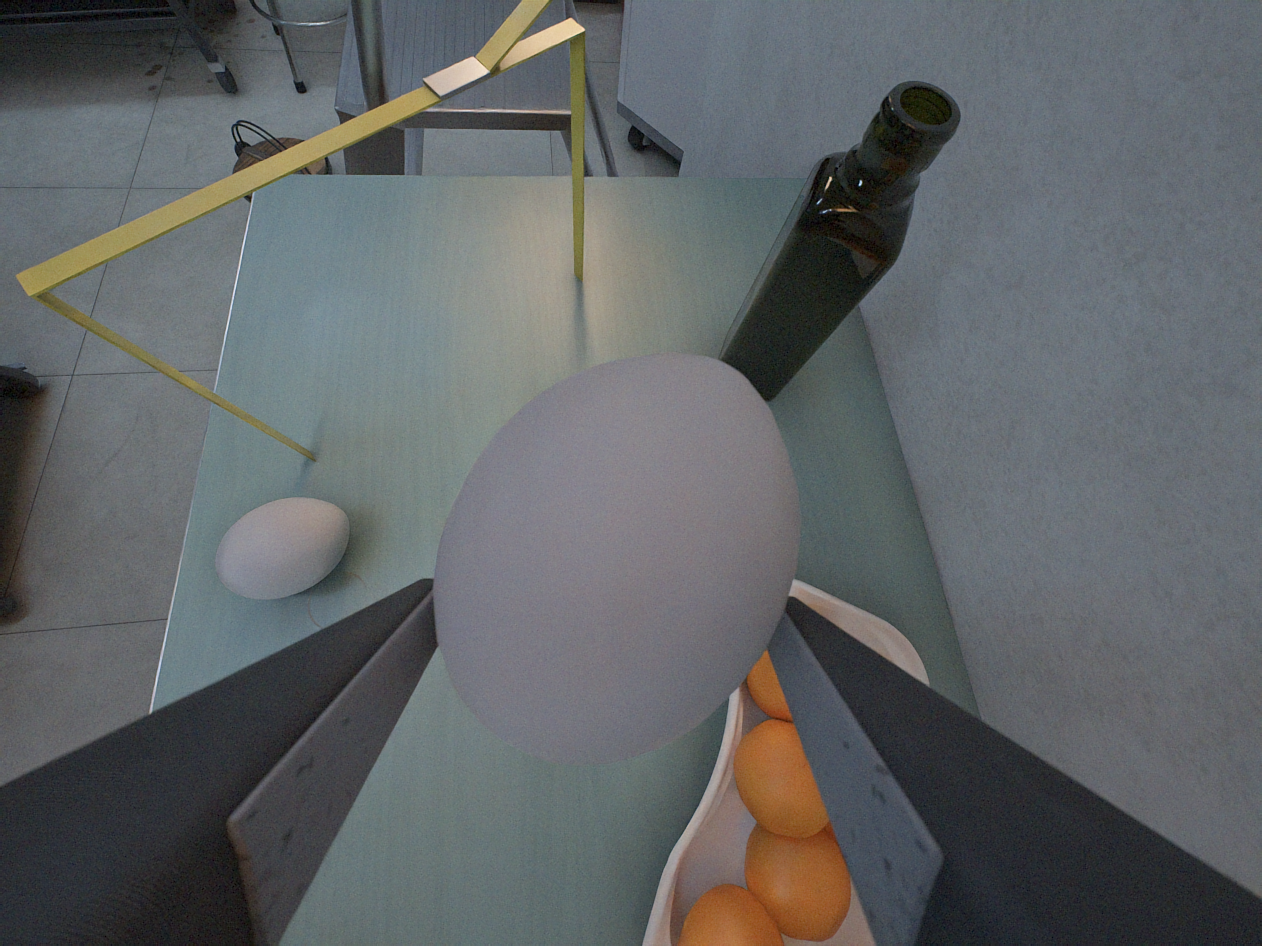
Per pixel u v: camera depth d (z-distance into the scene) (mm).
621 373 76
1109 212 256
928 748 56
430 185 469
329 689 61
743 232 486
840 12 477
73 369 1165
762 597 69
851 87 467
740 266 472
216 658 322
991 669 347
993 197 323
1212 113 214
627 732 67
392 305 422
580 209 371
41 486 1072
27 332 1185
